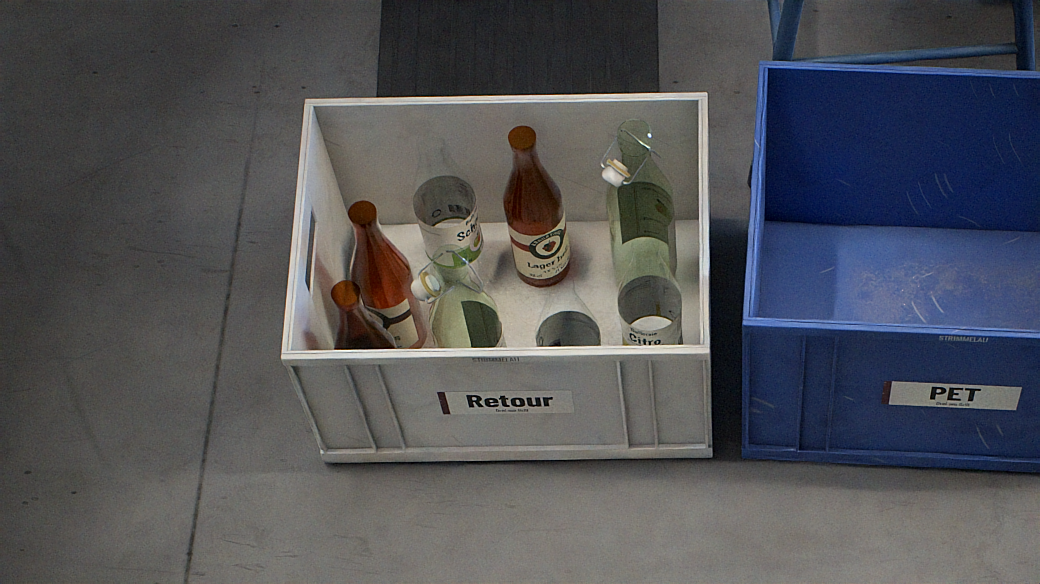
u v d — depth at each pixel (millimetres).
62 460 2030
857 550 1971
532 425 1954
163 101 2215
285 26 2256
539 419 1942
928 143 1977
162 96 2218
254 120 2202
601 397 1902
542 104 1938
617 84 2207
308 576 1971
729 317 2085
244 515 2000
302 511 2001
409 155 2013
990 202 2063
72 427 2046
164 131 2198
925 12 2247
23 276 2123
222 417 2047
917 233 2110
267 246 2133
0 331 2095
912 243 2105
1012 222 2094
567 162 2026
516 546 1980
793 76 1894
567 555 1975
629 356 1819
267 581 1969
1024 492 1994
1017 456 1977
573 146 2001
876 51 2225
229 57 2239
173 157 2184
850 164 2018
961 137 1965
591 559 1972
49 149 2191
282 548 1984
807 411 1919
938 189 2048
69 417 2051
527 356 1818
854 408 1908
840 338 1790
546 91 2205
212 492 2011
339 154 2011
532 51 2227
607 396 1901
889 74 1882
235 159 2181
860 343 1795
